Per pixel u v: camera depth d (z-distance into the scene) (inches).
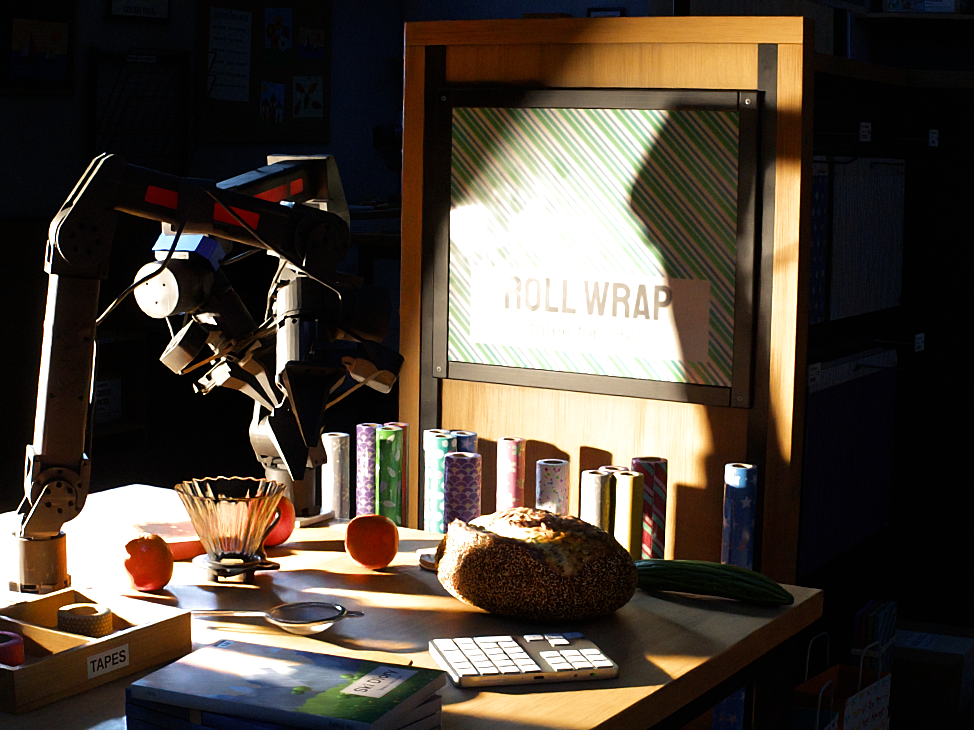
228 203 69.47
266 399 76.35
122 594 70.45
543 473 86.80
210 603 69.58
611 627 67.38
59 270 67.52
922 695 124.01
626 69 92.22
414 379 100.94
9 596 68.50
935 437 135.39
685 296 91.28
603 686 59.85
